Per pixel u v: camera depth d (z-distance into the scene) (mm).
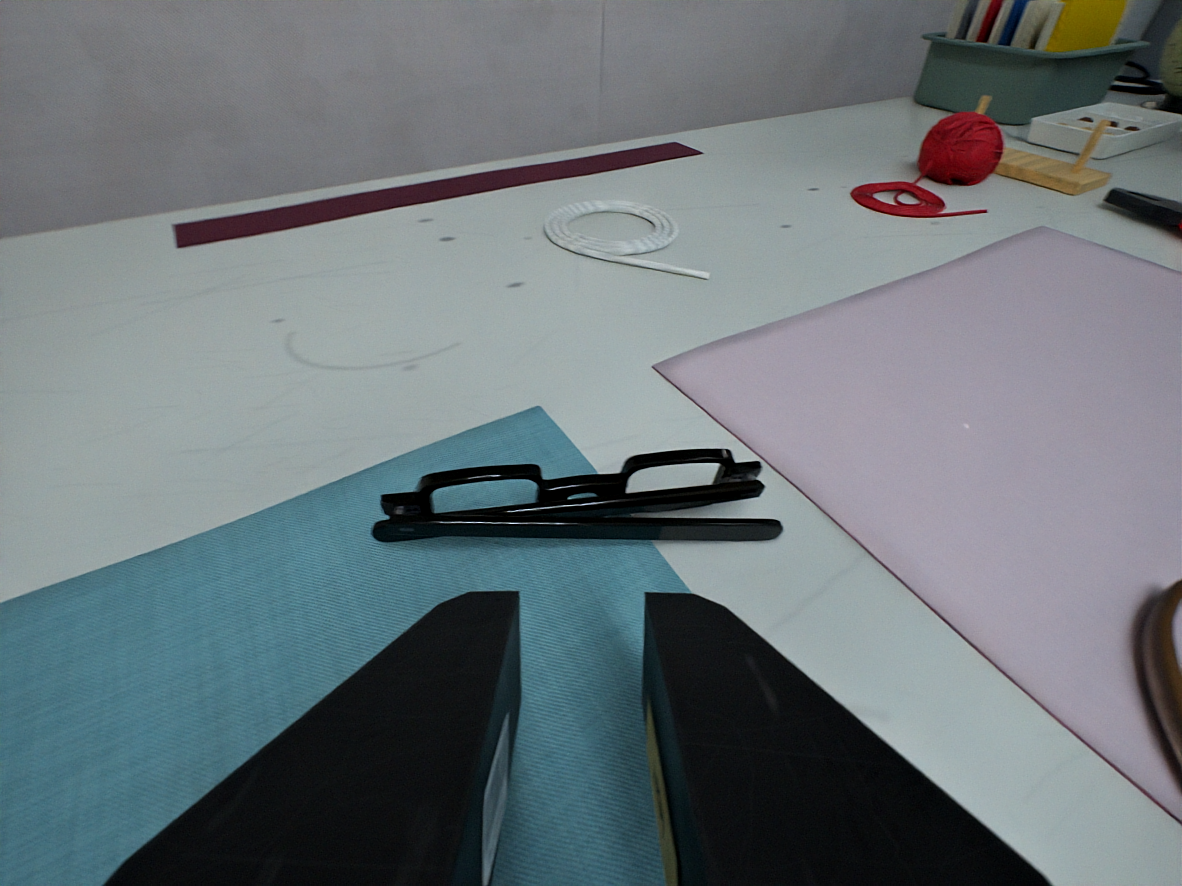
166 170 536
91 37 462
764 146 627
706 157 592
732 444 258
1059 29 662
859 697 173
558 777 154
